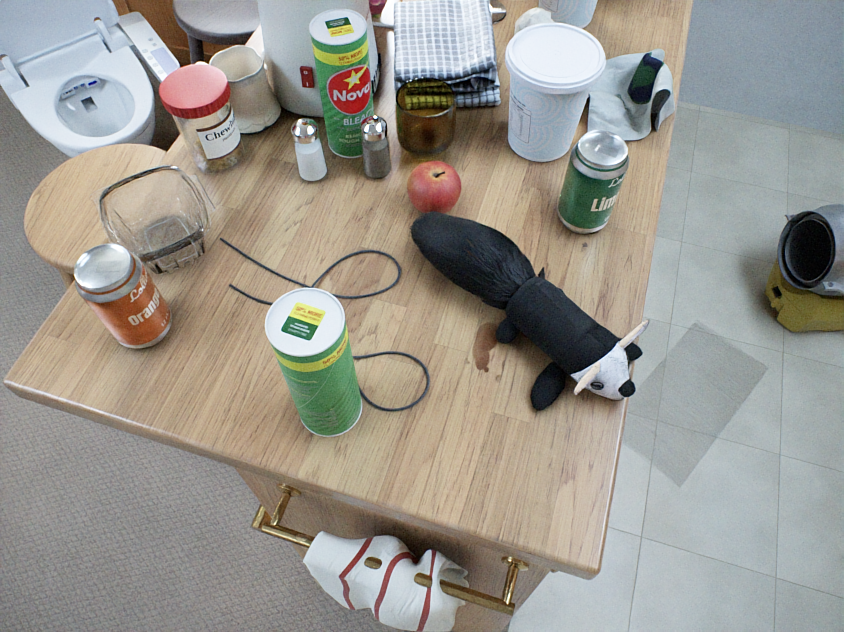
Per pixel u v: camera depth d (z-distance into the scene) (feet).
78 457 5.401
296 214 2.763
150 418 2.278
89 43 5.950
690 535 5.063
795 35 6.655
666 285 6.296
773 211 6.784
